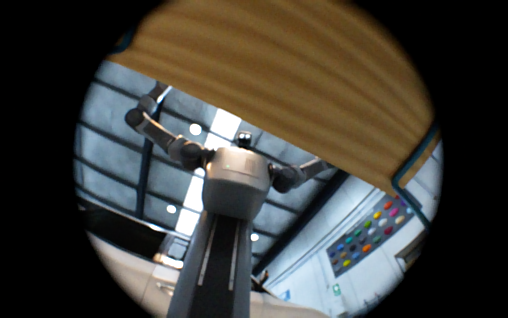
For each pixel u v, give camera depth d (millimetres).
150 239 1899
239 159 732
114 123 4858
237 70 416
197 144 736
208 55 397
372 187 4312
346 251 4272
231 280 474
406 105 452
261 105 461
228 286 458
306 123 487
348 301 3497
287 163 5705
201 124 5010
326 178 6023
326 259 4814
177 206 6375
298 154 5518
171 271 1336
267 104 460
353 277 3732
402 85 423
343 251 4363
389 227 3422
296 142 517
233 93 445
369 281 3299
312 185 6135
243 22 361
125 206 6574
